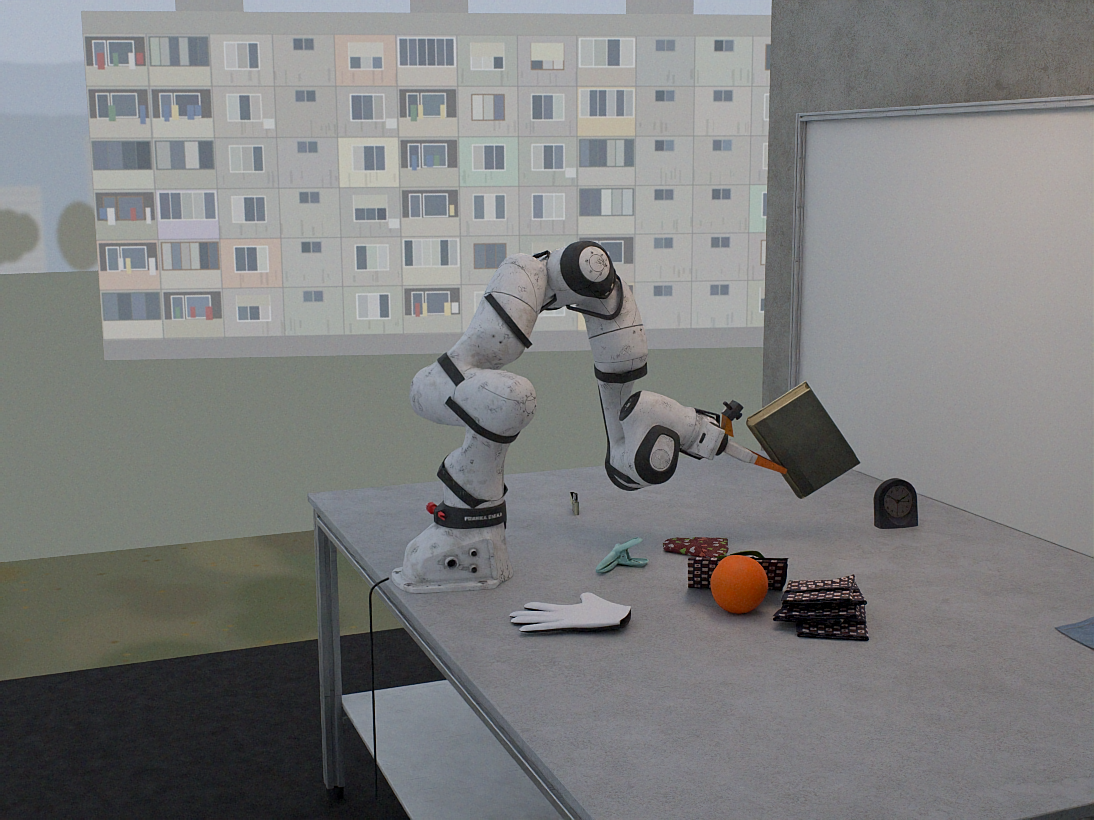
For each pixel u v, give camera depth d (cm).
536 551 265.3
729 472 331.2
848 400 333.1
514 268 249.3
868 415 325.6
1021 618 225.3
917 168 300.9
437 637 217.8
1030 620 224.3
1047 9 282.2
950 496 298.4
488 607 232.3
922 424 306.0
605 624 217.6
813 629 218.3
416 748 293.9
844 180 327.8
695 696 193.3
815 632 216.6
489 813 264.5
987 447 285.6
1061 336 262.8
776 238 390.6
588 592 240.0
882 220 314.6
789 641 215.1
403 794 272.6
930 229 298.2
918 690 195.1
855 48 347.3
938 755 173.8
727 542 270.0
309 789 328.9
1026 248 270.1
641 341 259.9
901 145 305.8
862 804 160.7
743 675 201.1
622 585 243.9
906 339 309.3
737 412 266.3
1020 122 269.1
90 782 333.2
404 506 300.4
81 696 386.9
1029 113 266.5
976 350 286.7
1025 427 274.2
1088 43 272.1
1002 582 244.4
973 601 234.0
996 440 282.8
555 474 330.1
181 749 351.7
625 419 260.6
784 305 389.2
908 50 326.9
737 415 267.6
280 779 334.3
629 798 162.6
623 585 243.9
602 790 164.7
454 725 305.8
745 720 185.0
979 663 205.3
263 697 385.5
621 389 267.4
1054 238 262.6
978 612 228.3
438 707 315.9
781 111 383.1
